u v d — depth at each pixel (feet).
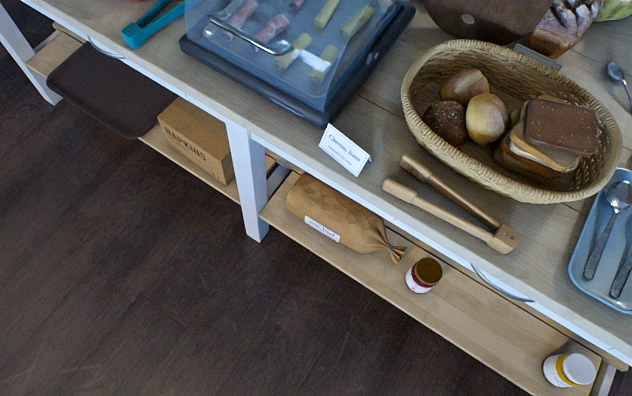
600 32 2.800
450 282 3.909
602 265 2.133
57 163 5.368
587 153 2.082
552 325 3.745
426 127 2.232
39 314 4.594
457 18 2.683
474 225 2.155
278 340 4.464
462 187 2.337
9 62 6.058
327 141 2.394
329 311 4.584
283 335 4.485
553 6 2.499
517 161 2.247
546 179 2.250
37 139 5.518
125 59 3.271
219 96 2.606
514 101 2.553
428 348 4.420
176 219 5.040
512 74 2.521
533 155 2.160
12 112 5.698
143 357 4.405
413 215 2.271
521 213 2.271
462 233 2.227
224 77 2.667
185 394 4.257
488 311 3.798
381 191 2.331
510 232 2.123
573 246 2.193
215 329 4.515
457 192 2.233
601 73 2.658
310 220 3.989
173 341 4.469
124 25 2.856
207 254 4.859
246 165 3.370
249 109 2.564
